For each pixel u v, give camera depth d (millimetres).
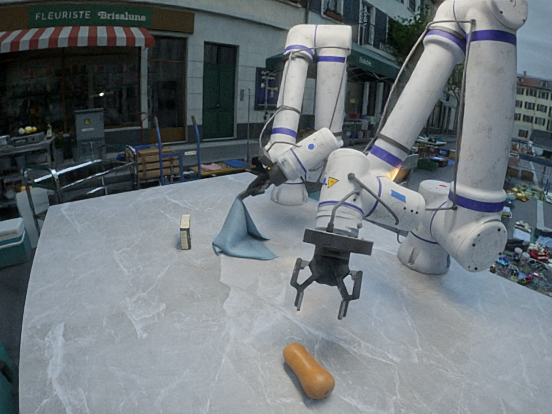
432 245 769
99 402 312
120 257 762
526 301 601
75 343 418
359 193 524
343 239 446
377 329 565
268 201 1350
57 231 849
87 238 839
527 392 324
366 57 3682
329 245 447
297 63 999
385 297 679
